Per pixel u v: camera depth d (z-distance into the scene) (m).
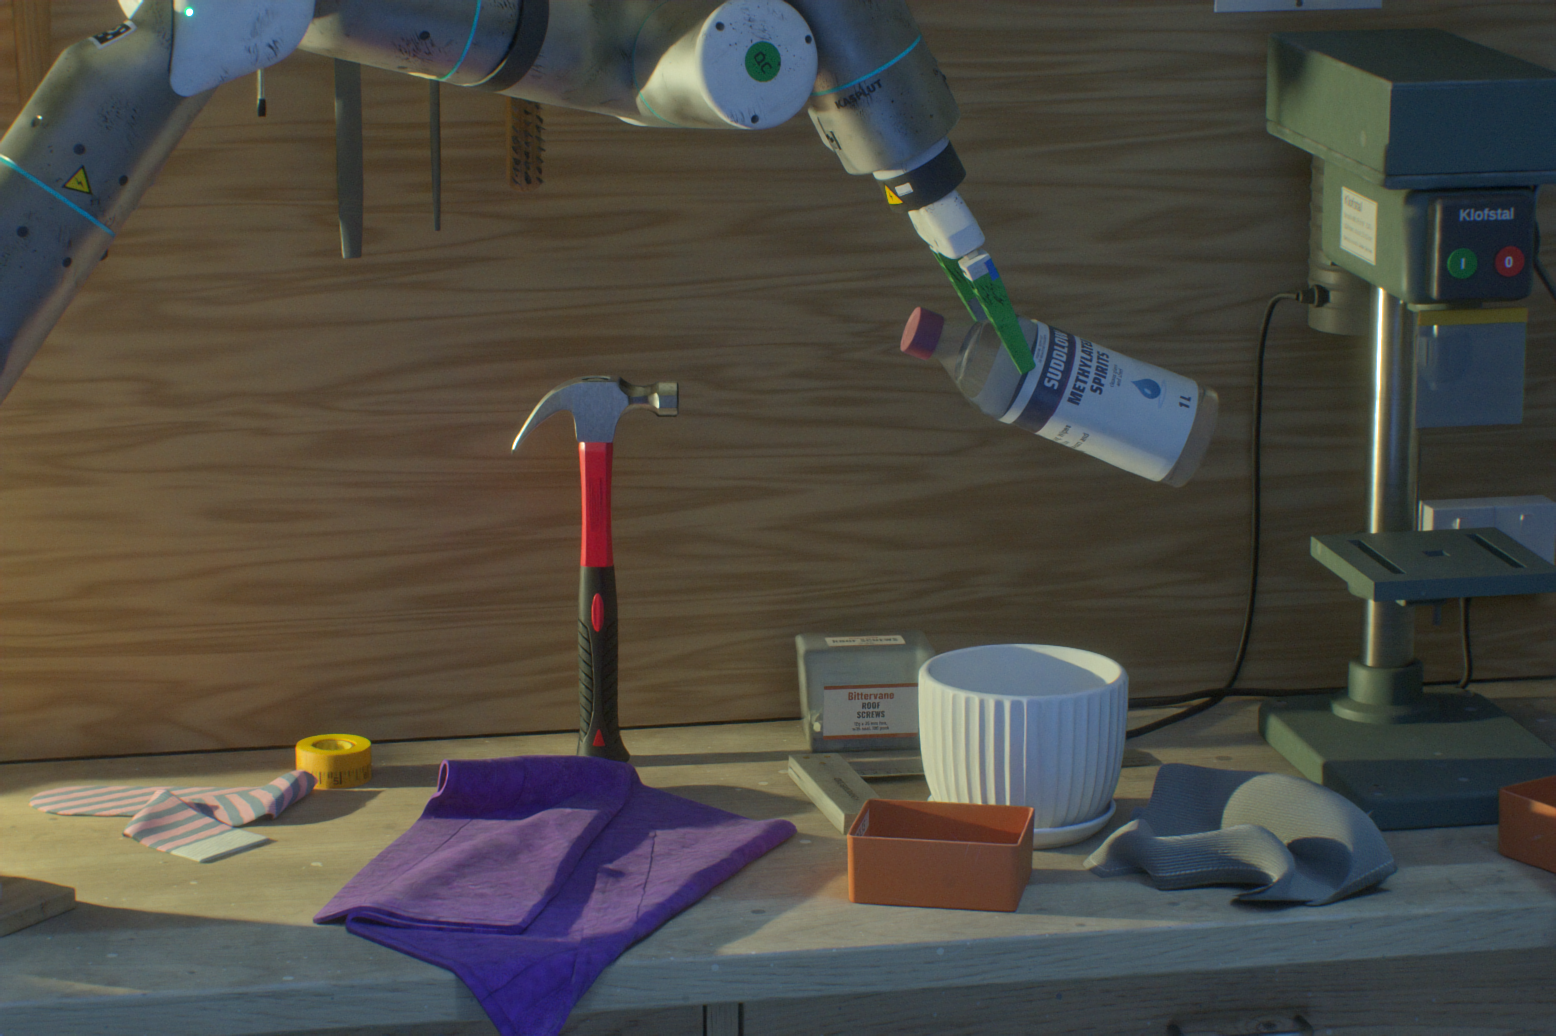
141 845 3.518
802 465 3.815
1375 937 3.362
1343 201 3.668
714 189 3.745
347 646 3.772
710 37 3.301
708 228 3.752
